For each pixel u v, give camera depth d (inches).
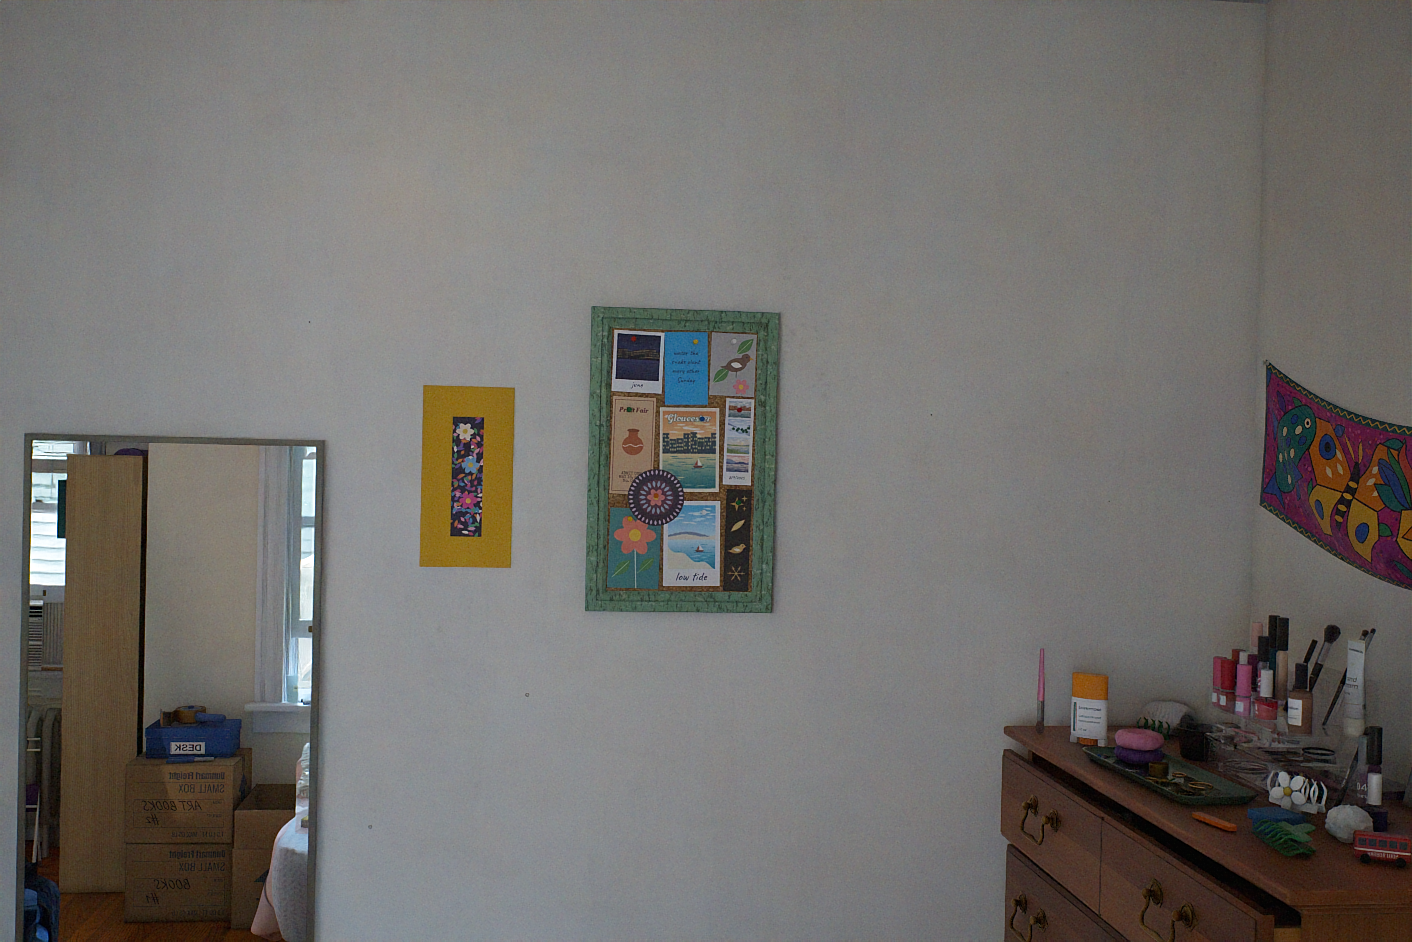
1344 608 89.25
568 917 95.46
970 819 98.71
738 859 96.80
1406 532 81.99
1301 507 94.31
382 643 93.79
